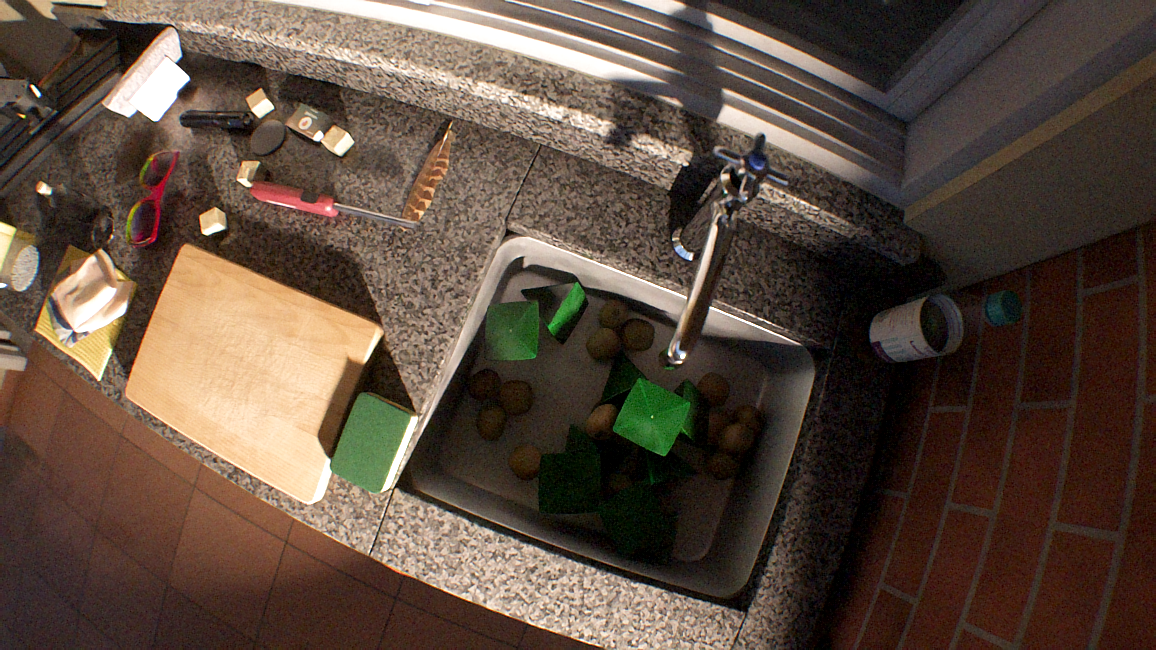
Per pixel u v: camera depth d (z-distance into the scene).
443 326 0.512
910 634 0.372
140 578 1.208
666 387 0.682
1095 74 0.203
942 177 0.381
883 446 0.553
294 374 0.474
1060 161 0.266
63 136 0.535
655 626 0.460
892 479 0.510
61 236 0.514
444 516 0.475
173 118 0.554
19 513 1.202
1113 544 0.215
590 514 0.645
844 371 0.519
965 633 0.310
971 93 0.332
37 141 0.503
